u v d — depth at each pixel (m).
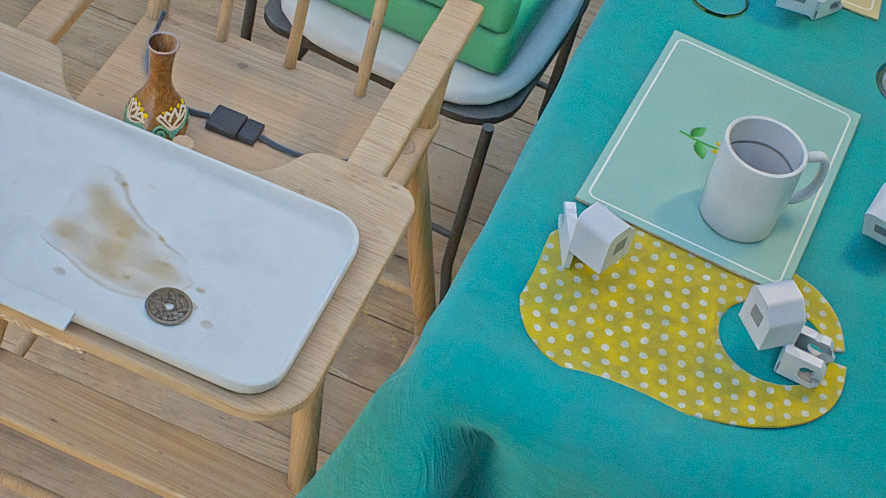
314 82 1.948
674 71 1.832
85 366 2.380
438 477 1.556
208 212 1.531
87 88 1.881
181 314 1.447
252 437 2.353
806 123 1.816
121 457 1.883
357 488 1.615
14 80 1.578
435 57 1.750
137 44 1.939
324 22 2.239
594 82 1.789
